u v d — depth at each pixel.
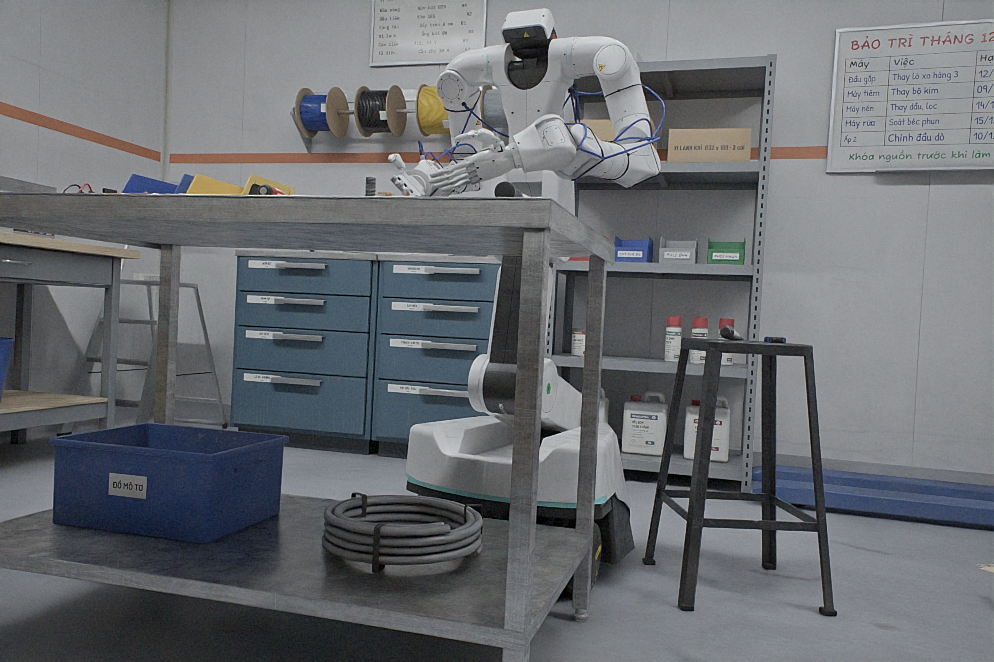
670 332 3.481
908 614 1.996
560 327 3.976
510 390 2.044
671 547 2.468
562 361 3.517
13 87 3.664
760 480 3.480
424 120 3.883
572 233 1.354
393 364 3.687
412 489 2.145
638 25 3.859
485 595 1.379
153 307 4.588
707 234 3.776
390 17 4.201
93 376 4.191
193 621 1.721
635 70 1.991
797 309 3.668
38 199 1.439
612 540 2.070
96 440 1.809
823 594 1.949
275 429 3.882
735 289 3.742
